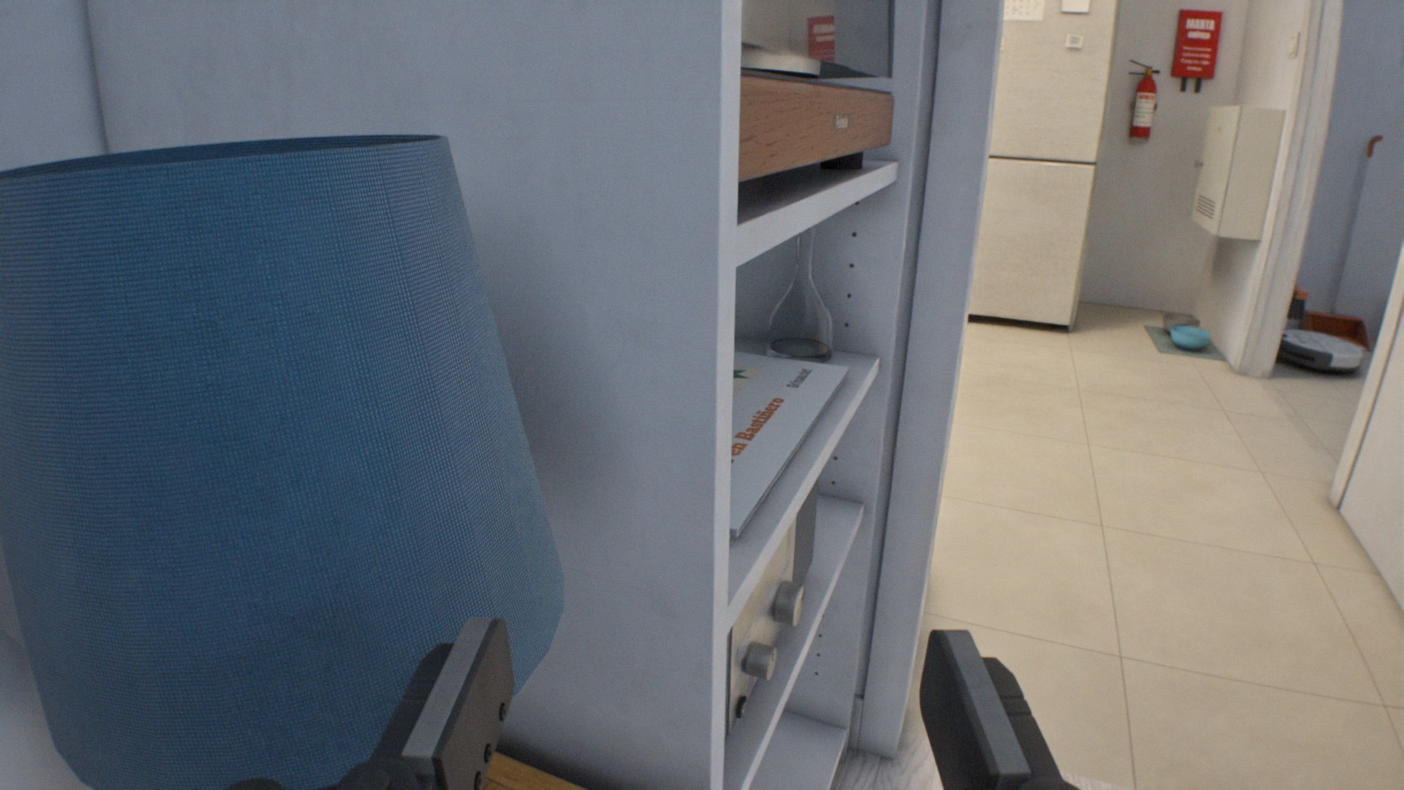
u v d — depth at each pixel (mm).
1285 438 1960
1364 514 1452
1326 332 2979
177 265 133
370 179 157
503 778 379
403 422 168
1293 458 1840
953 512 1608
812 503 651
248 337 142
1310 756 933
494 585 196
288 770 161
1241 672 1110
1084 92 2563
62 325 130
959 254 729
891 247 722
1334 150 2758
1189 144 2997
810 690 958
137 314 132
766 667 509
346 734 166
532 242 289
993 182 2800
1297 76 2115
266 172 139
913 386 795
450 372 181
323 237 149
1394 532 1310
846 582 878
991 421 2077
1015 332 2907
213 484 144
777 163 330
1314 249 2917
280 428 148
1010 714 123
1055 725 1033
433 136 213
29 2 333
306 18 296
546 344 303
